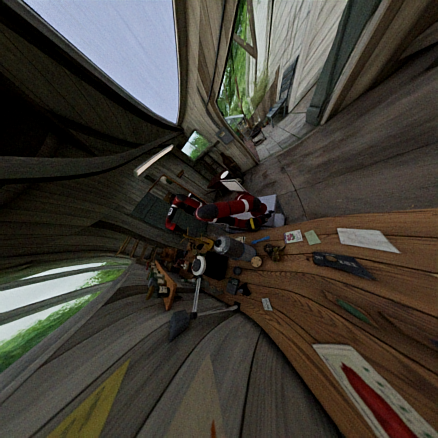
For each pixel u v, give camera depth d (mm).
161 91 1357
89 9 1037
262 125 4190
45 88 1105
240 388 256
